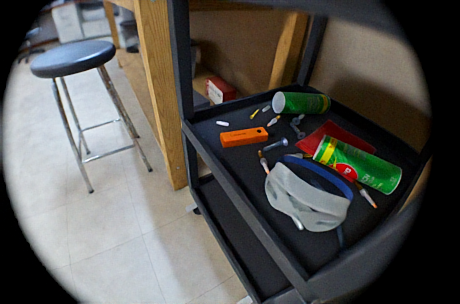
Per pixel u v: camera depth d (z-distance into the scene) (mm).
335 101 628
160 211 828
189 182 708
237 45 1175
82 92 1671
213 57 1482
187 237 745
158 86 550
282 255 267
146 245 712
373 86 591
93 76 1955
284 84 839
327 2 112
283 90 695
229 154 472
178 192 906
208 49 1511
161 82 547
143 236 738
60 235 704
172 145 715
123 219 788
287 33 709
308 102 562
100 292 564
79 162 777
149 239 731
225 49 1304
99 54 603
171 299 575
